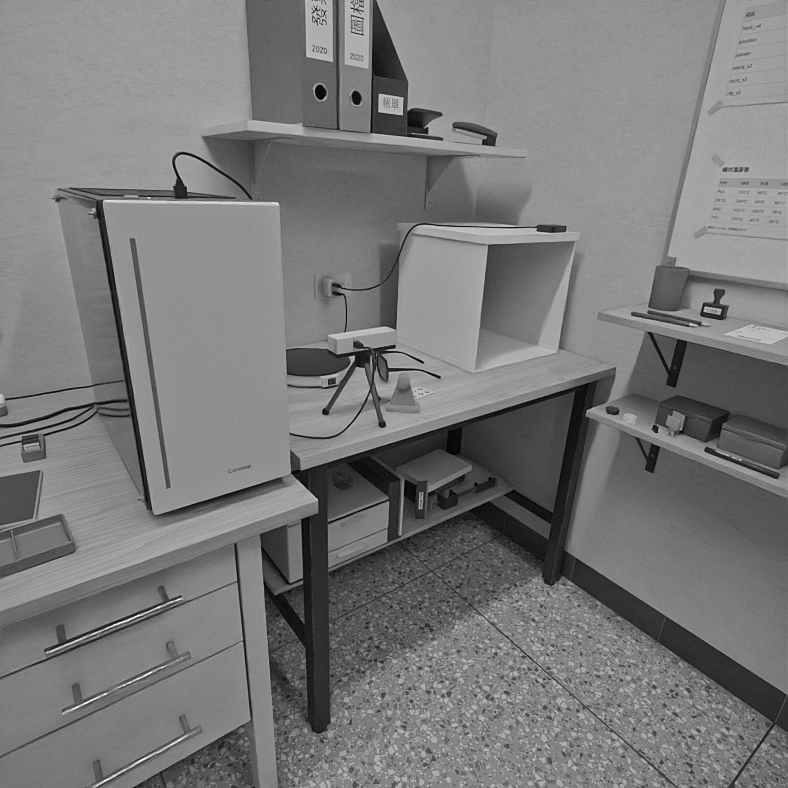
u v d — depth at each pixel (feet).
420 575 5.659
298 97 3.380
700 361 4.133
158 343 2.110
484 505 6.557
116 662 2.516
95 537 2.305
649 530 4.781
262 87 3.749
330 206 4.679
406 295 4.872
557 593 5.489
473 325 4.241
